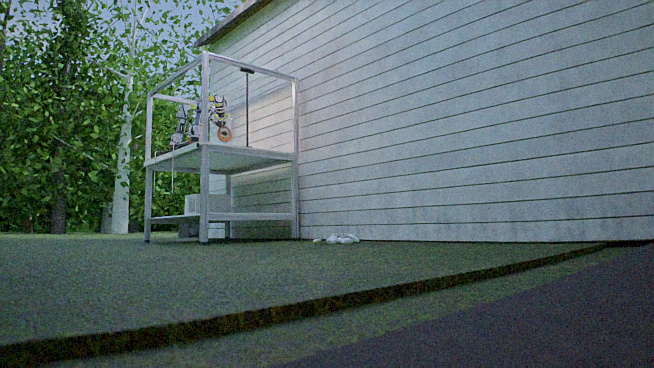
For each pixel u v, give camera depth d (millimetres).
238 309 597
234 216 3210
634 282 730
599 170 1971
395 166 2929
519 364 348
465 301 755
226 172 4560
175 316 554
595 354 352
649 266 950
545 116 2193
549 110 2179
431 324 515
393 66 3010
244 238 4372
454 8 2660
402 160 2887
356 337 529
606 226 1926
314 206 3560
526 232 2229
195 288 818
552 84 2173
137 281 938
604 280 787
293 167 3659
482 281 1009
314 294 713
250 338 534
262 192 4180
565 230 2077
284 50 4061
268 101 4213
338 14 3501
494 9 2449
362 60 3250
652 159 1788
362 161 3172
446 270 1041
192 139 3419
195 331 531
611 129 1936
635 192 1836
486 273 1055
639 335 400
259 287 812
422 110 2793
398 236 2868
